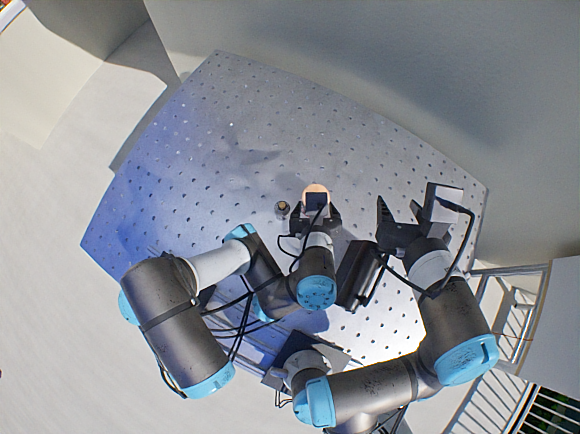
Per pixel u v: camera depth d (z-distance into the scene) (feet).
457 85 1.886
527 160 1.939
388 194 2.303
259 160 2.355
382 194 2.302
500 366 2.586
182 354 0.750
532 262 3.432
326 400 0.659
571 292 1.820
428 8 1.328
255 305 1.476
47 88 4.797
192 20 2.723
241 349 2.012
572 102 0.985
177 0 2.356
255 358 1.996
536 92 1.241
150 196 2.310
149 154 2.371
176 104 2.497
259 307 1.412
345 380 0.716
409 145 2.418
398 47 1.924
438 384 0.616
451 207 0.752
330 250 1.445
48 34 3.662
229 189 2.296
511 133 1.852
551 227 2.356
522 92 1.368
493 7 0.930
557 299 2.050
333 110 2.482
